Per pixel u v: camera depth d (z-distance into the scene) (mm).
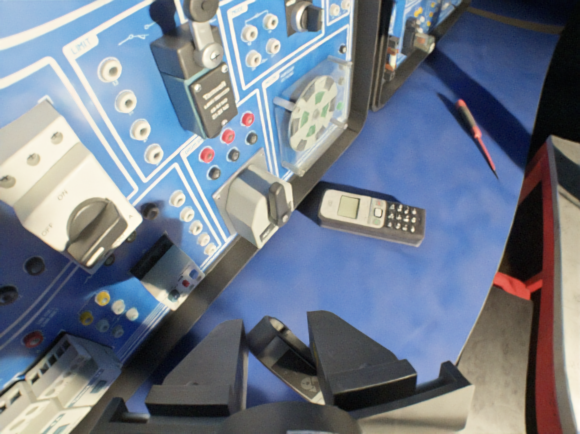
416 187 433
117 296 237
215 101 183
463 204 413
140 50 148
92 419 268
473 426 575
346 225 387
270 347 160
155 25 146
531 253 1111
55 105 123
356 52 370
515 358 643
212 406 99
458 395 95
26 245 142
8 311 149
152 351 312
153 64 162
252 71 238
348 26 316
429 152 465
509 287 842
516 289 835
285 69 272
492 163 442
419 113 513
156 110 184
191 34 147
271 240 405
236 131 265
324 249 394
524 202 1246
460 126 494
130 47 142
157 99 180
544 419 273
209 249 321
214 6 126
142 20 137
